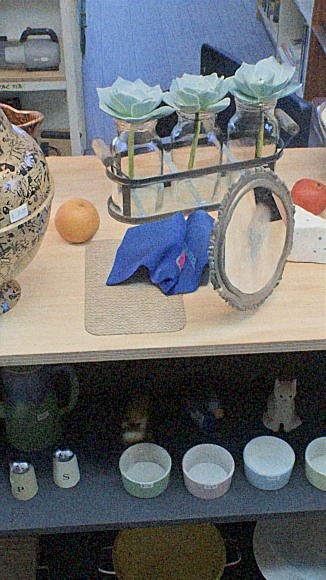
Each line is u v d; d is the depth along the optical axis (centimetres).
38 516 133.0
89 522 132.1
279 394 142.1
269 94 128.7
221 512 133.7
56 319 113.5
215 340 110.1
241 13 498.1
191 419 149.9
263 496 136.2
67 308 115.4
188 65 434.8
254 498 135.9
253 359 149.3
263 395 154.8
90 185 142.1
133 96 121.0
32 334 110.9
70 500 135.5
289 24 426.8
